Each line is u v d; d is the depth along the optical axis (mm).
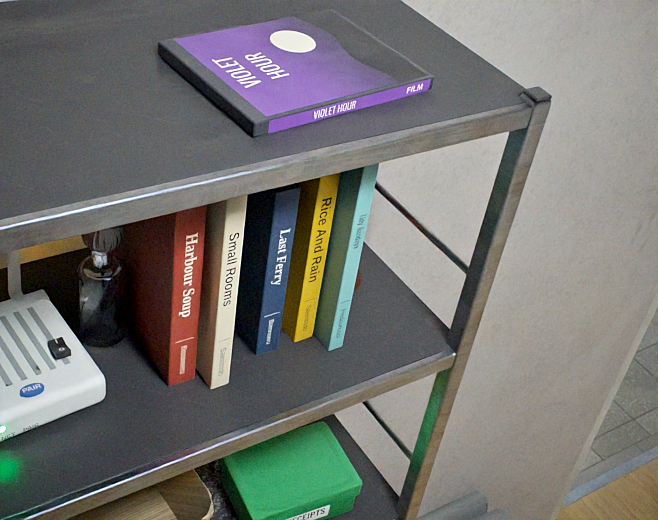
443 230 1329
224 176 609
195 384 840
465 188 1297
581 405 2003
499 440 1876
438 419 980
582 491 2499
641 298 1841
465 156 1254
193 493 993
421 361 902
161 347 822
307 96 684
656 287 1849
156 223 755
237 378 852
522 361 1719
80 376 780
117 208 575
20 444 762
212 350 810
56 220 555
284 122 662
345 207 805
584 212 1517
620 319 1846
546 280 1584
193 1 814
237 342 889
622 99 1380
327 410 850
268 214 782
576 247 1573
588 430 2114
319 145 657
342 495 1053
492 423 1810
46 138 616
